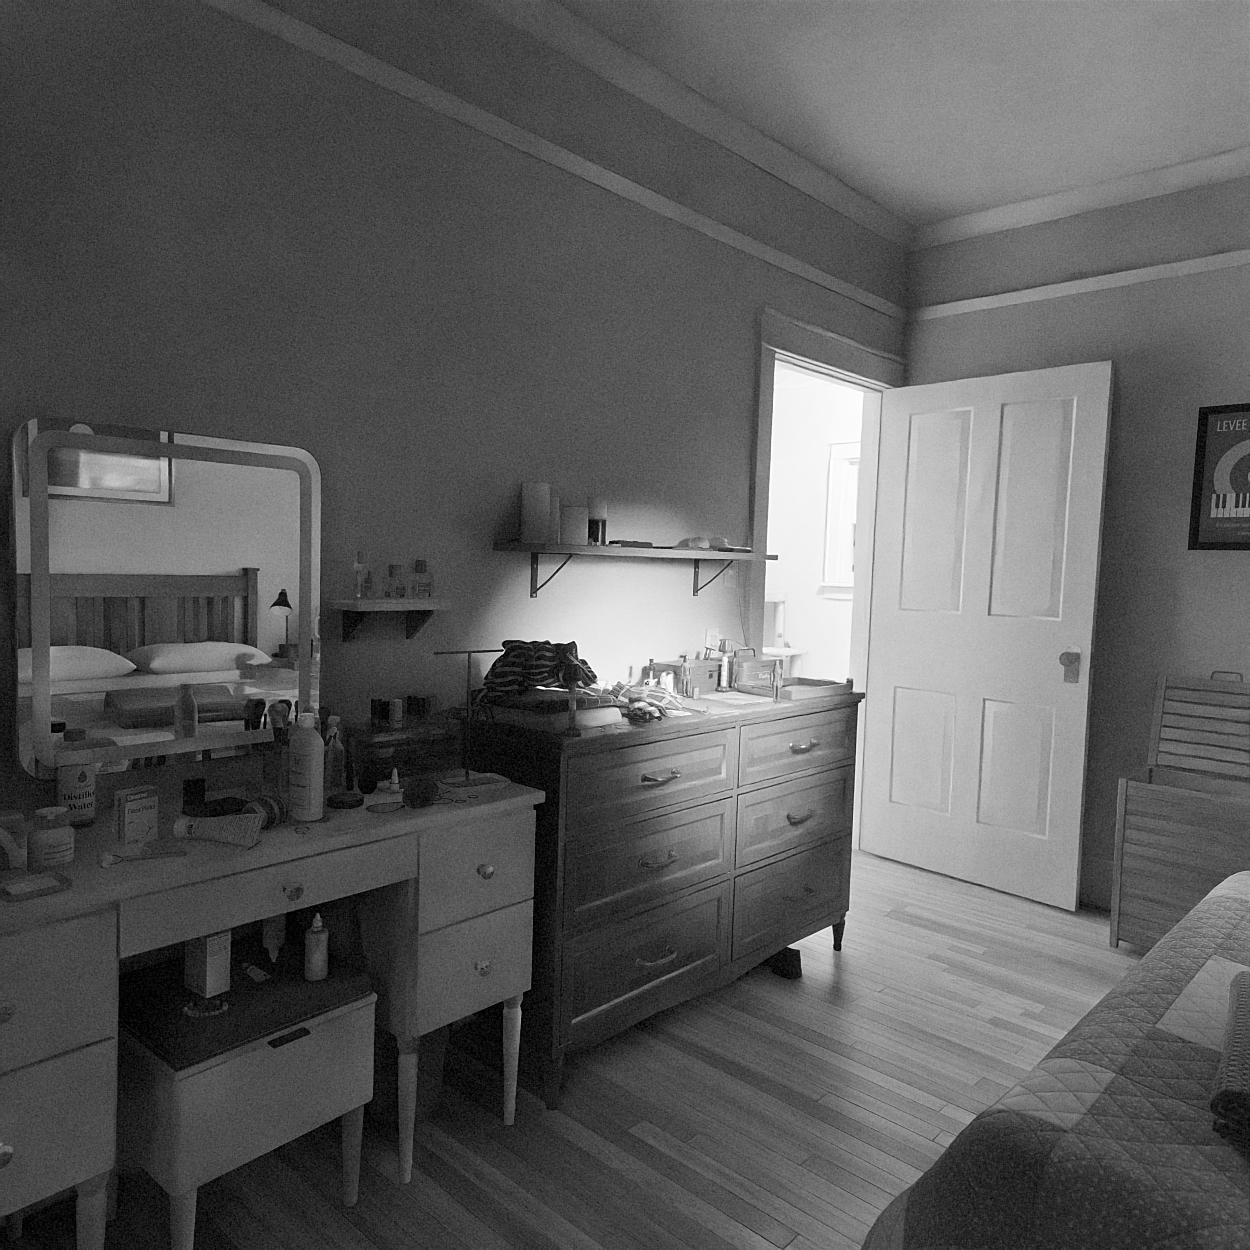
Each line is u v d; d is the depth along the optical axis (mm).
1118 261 3538
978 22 2527
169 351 1893
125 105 1811
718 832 2562
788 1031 2572
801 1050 2476
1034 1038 2592
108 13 1782
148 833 1650
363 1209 1839
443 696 2442
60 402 1761
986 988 2884
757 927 2731
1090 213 3599
